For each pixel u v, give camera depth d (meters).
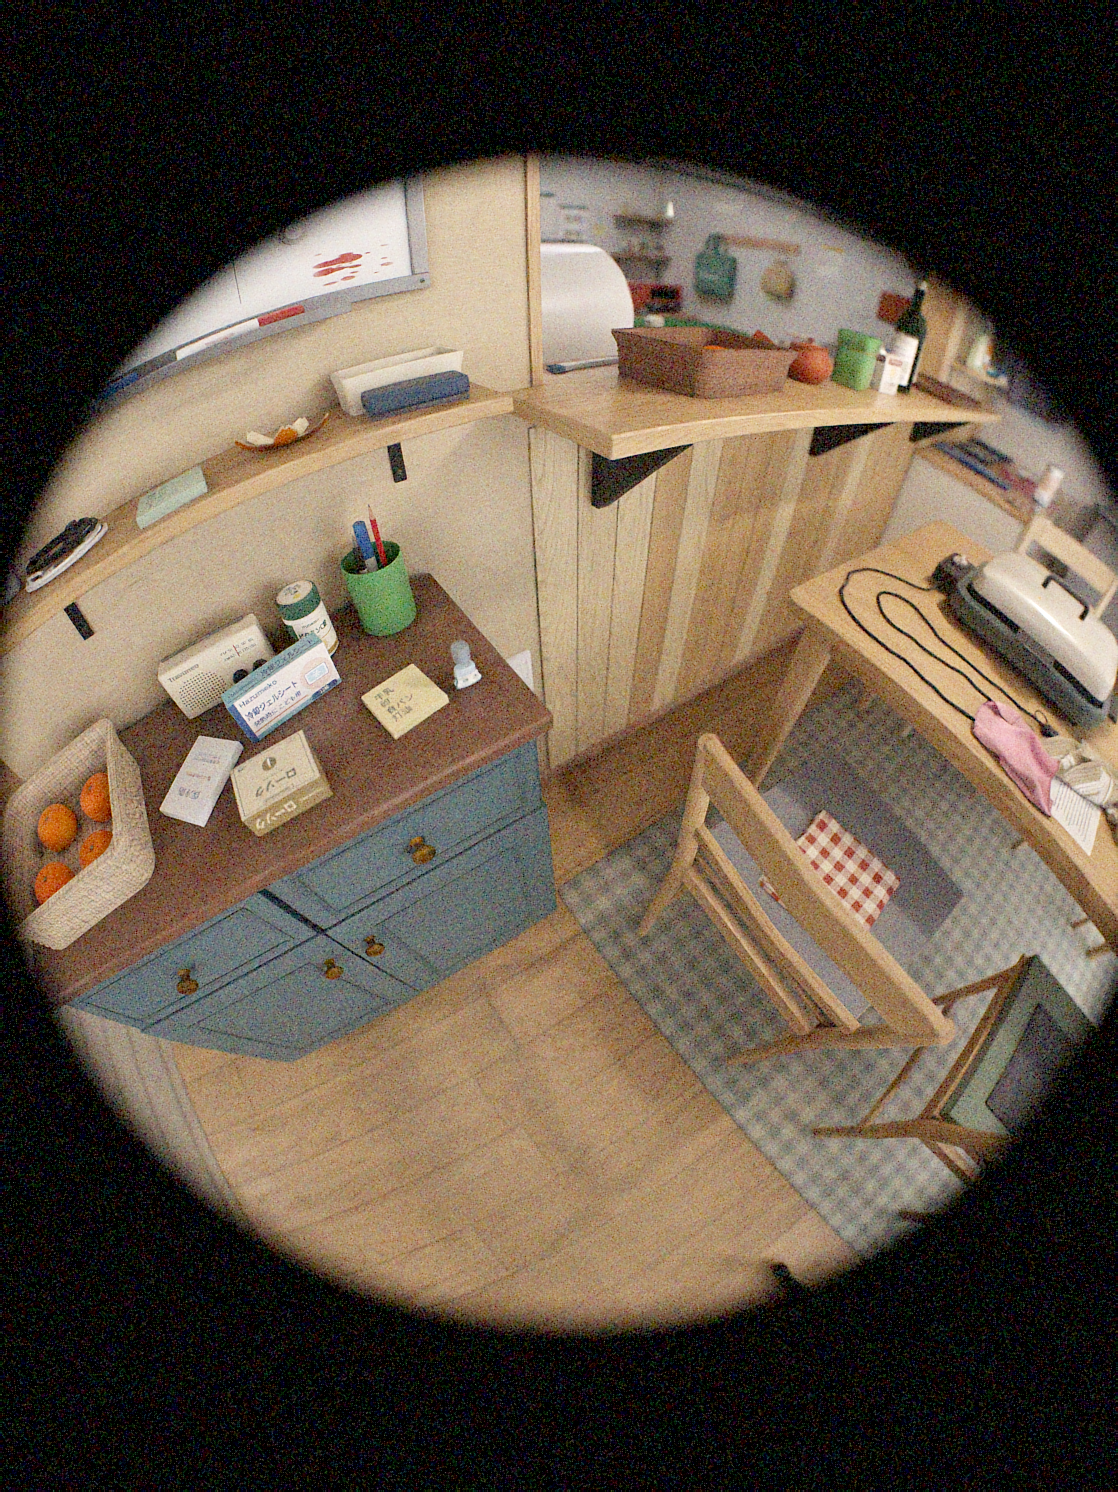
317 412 0.466
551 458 0.707
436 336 0.477
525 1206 0.775
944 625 0.775
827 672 1.692
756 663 1.708
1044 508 1.126
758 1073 0.944
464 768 0.516
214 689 0.541
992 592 0.691
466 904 0.778
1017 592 0.654
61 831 0.400
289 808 0.457
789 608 0.807
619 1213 0.765
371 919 0.630
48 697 0.431
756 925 0.611
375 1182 0.781
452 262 0.409
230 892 0.416
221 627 0.519
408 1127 0.871
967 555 0.958
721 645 1.476
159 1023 0.475
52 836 0.389
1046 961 1.007
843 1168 0.779
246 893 0.429
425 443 0.582
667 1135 0.874
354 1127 0.856
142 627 0.490
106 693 0.499
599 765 1.450
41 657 0.397
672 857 1.275
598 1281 0.660
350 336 0.419
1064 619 0.610
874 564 0.881
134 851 0.392
